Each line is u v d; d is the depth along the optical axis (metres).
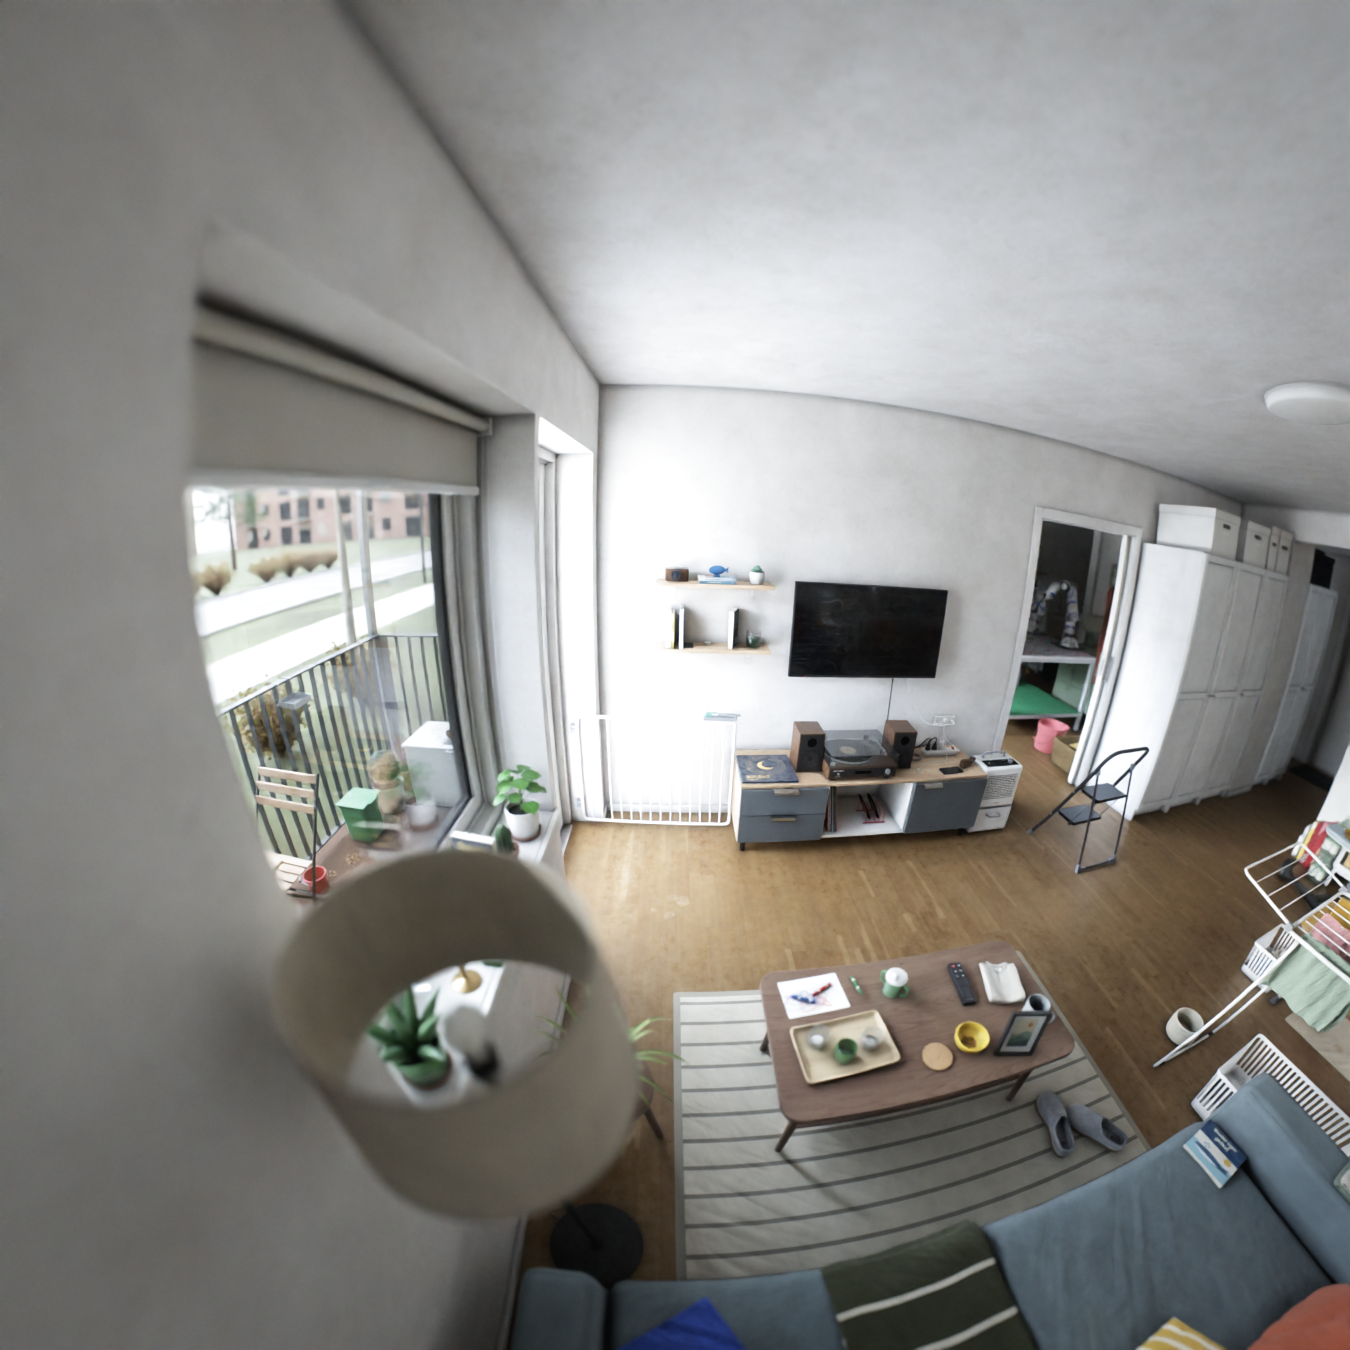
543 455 2.143
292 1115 0.309
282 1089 0.312
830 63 0.388
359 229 0.427
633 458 2.519
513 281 1.012
